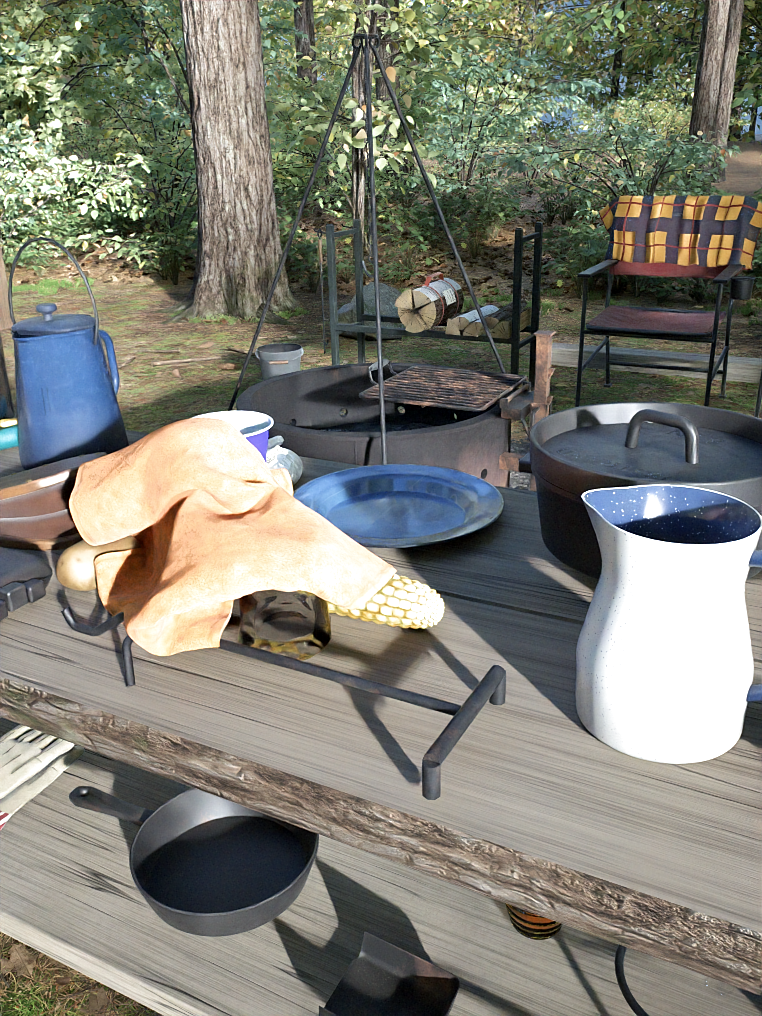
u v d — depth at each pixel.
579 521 0.731
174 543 0.701
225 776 0.608
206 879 1.085
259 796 0.604
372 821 0.556
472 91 21.834
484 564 0.859
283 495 0.722
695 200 3.933
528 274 7.865
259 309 6.265
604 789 0.560
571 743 0.603
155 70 11.675
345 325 4.519
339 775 0.579
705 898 0.478
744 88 31.002
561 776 0.572
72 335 1.075
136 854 1.077
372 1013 0.908
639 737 0.575
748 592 0.794
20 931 1.043
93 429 1.112
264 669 0.697
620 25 29.233
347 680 0.624
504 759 0.589
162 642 0.675
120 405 4.333
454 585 0.821
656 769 0.576
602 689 0.583
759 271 6.774
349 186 9.201
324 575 0.655
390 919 1.029
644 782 0.565
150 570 0.819
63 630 0.762
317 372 3.031
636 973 0.955
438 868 0.555
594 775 0.572
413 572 0.847
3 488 0.901
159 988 0.952
